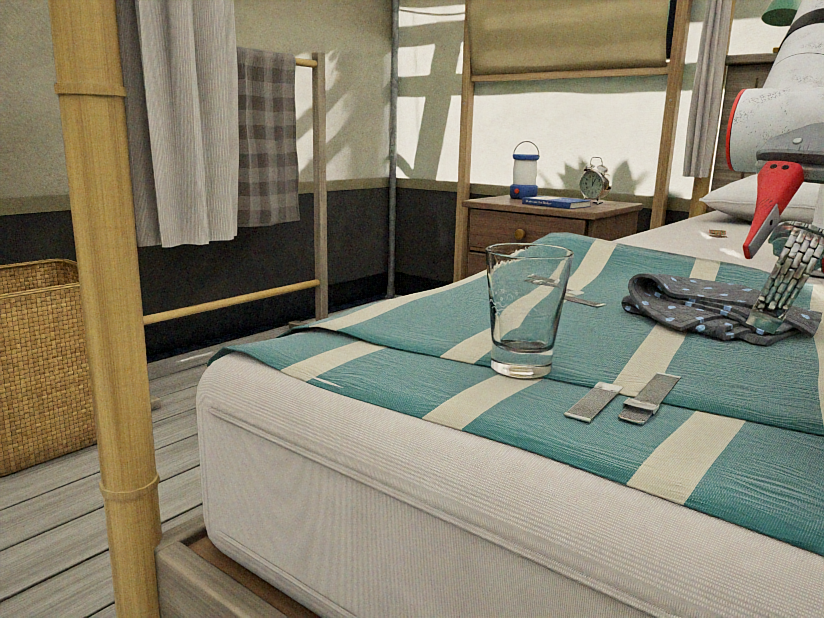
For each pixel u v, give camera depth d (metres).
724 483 0.406
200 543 0.698
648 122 2.288
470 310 0.792
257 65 2.046
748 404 0.524
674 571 0.356
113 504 0.640
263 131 2.100
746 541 0.354
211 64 0.615
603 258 1.044
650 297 0.778
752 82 1.978
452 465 0.451
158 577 0.675
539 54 2.413
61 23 0.526
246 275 2.496
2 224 1.796
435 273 3.005
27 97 1.790
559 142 2.515
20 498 1.383
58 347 1.499
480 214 2.150
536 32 2.390
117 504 0.638
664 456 0.438
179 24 0.578
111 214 0.571
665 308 0.748
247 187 2.086
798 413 0.509
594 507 0.394
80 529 1.281
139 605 0.670
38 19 1.776
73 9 0.523
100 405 0.614
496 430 0.473
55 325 1.483
